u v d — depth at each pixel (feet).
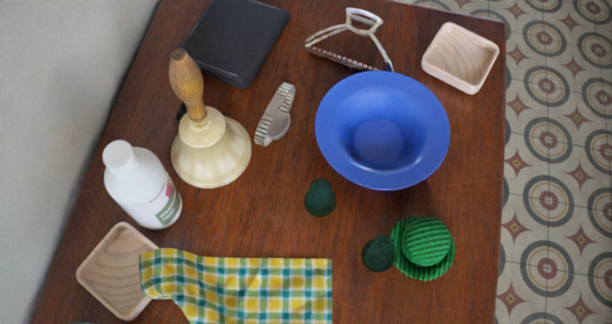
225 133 1.528
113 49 1.753
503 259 4.222
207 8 1.865
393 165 1.576
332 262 1.508
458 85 1.715
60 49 1.429
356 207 1.581
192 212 1.585
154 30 1.903
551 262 4.195
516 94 4.935
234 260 1.513
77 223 1.574
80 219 1.580
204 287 1.428
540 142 4.698
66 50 1.461
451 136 1.682
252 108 1.742
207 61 1.761
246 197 1.603
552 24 5.330
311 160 1.653
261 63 1.777
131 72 1.822
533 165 4.596
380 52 1.835
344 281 1.483
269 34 1.807
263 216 1.575
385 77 1.635
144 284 1.401
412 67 1.804
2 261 1.324
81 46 1.540
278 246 1.533
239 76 1.732
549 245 4.261
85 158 1.705
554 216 4.374
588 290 4.075
